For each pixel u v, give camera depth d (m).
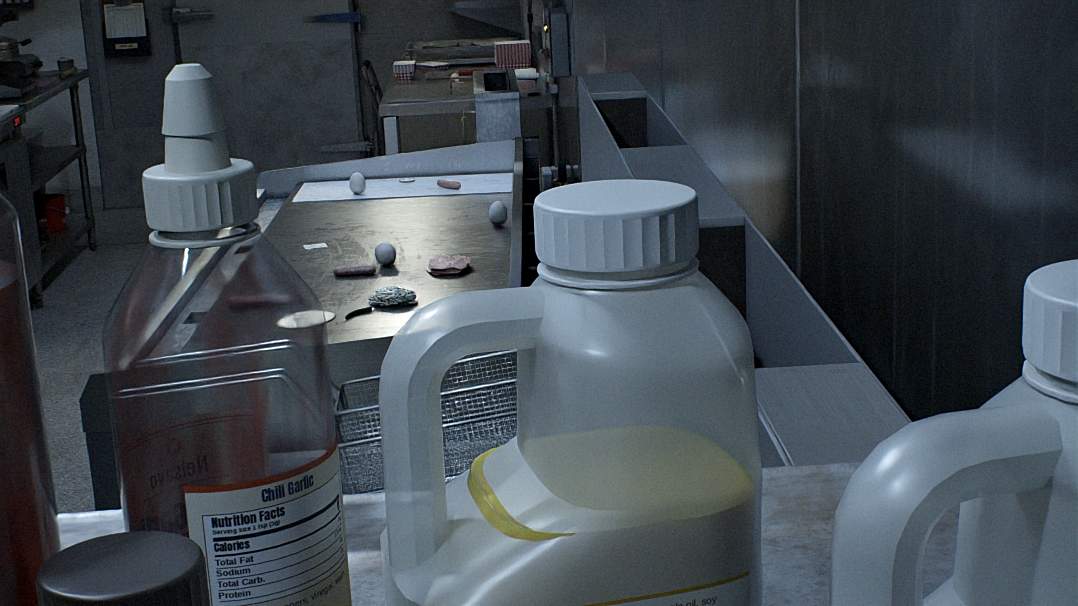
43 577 0.447
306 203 4.237
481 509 0.556
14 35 8.986
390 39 9.086
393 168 4.512
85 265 7.959
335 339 3.011
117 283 7.578
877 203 1.303
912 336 1.219
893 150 1.243
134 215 9.070
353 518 0.730
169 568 0.449
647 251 0.525
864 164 1.339
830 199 1.478
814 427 0.838
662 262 0.528
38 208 7.881
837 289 1.470
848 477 0.740
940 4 1.097
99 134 9.149
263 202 4.471
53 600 0.438
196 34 8.938
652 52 2.875
